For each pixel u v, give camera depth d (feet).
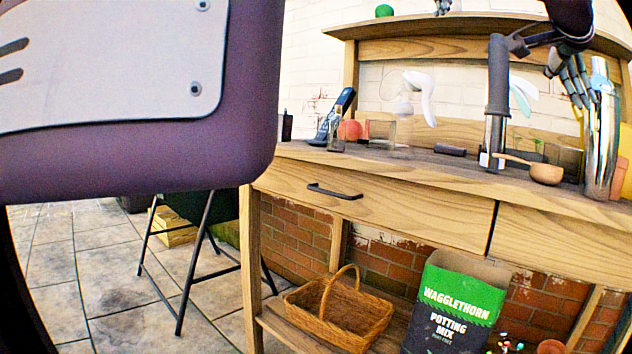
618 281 0.696
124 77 0.173
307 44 4.472
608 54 1.305
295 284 5.465
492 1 2.373
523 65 2.325
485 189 1.227
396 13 2.614
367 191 1.837
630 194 0.929
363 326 2.990
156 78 0.187
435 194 1.516
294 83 4.781
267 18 0.229
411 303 3.457
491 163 1.494
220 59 0.210
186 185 0.236
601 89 0.767
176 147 0.212
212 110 0.217
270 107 0.255
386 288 3.965
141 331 3.449
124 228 7.136
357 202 1.902
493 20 1.992
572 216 0.902
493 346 2.449
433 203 1.530
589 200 0.912
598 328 1.611
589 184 0.941
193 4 0.186
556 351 1.504
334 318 3.141
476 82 2.776
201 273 5.459
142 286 4.631
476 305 1.882
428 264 2.247
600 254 0.834
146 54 0.178
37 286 3.482
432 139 3.078
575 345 1.860
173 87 0.196
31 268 3.935
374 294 3.700
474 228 1.368
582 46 0.514
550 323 2.232
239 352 3.470
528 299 2.500
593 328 1.687
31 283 3.466
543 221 1.108
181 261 5.834
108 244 6.013
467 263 2.268
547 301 2.306
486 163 1.765
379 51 3.380
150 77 0.184
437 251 2.453
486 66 2.654
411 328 2.370
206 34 0.198
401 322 3.072
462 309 1.971
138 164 0.200
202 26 0.195
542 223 1.113
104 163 0.184
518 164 1.904
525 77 2.339
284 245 5.484
